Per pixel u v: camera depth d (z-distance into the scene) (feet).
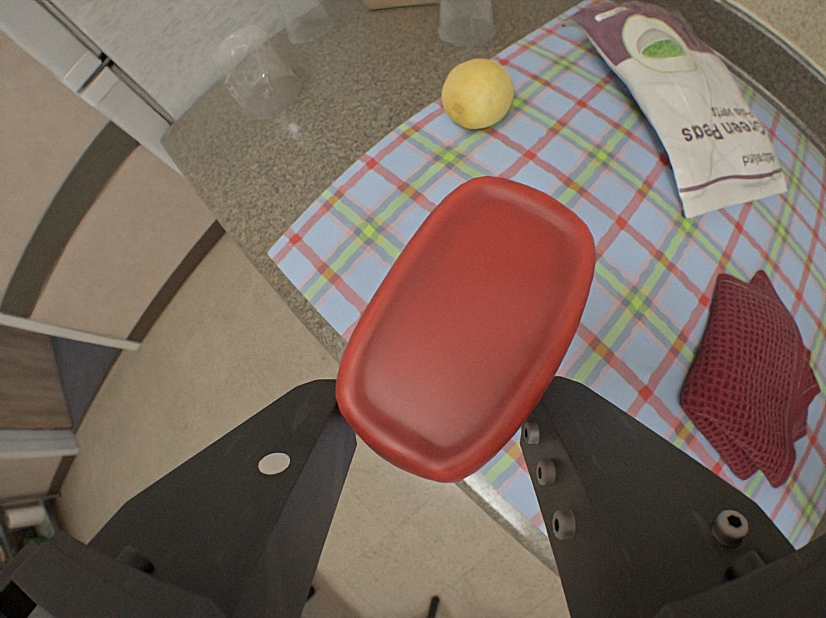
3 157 1.577
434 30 1.042
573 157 0.821
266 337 4.256
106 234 3.164
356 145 0.961
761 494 0.524
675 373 0.658
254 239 0.955
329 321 0.847
